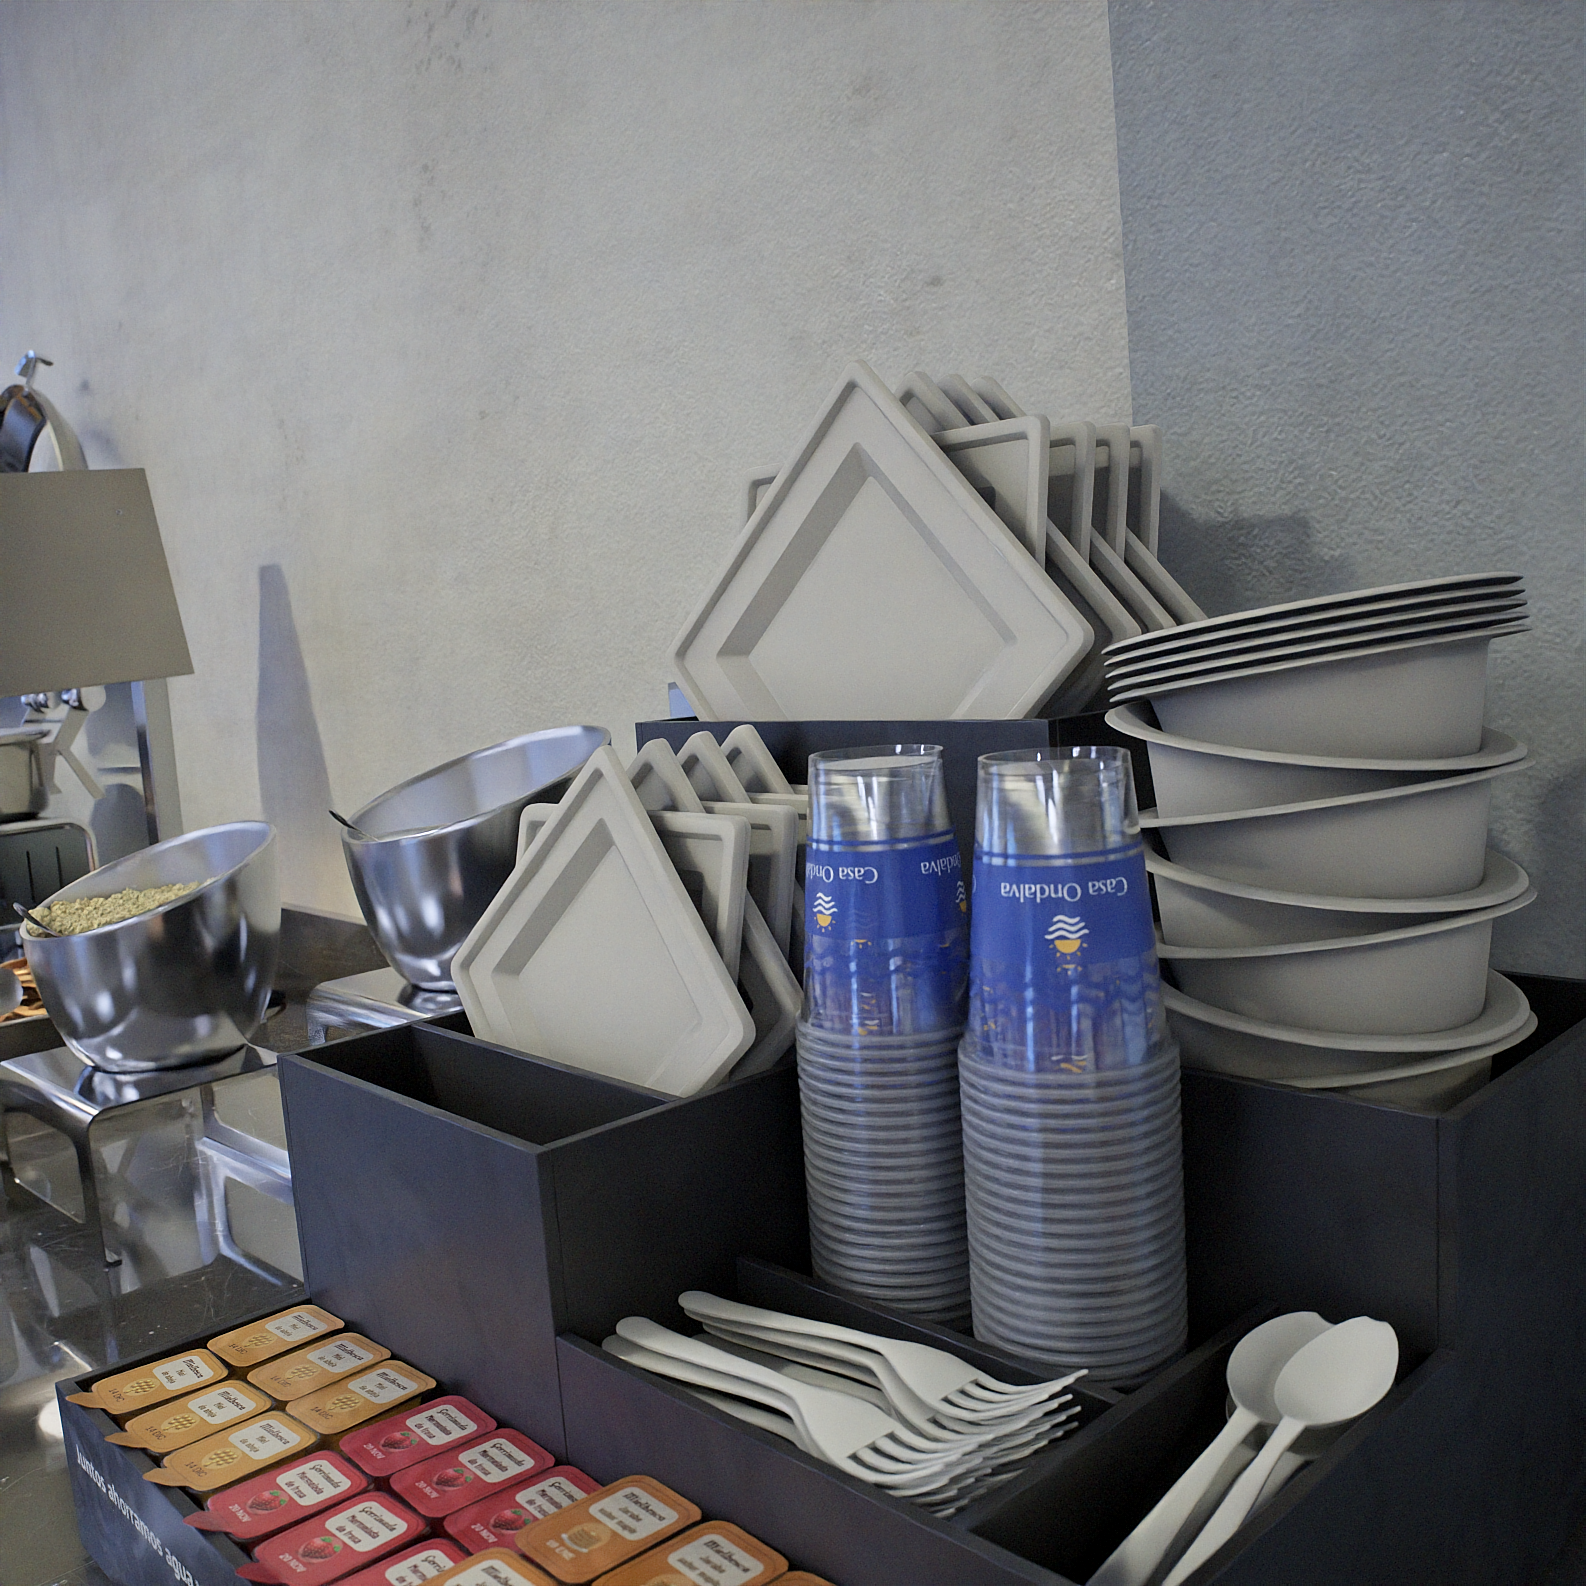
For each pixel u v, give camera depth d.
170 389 1.667
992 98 0.804
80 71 1.767
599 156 1.057
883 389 0.670
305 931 1.529
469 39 1.157
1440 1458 0.437
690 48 0.974
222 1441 0.529
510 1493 0.486
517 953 0.676
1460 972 0.508
